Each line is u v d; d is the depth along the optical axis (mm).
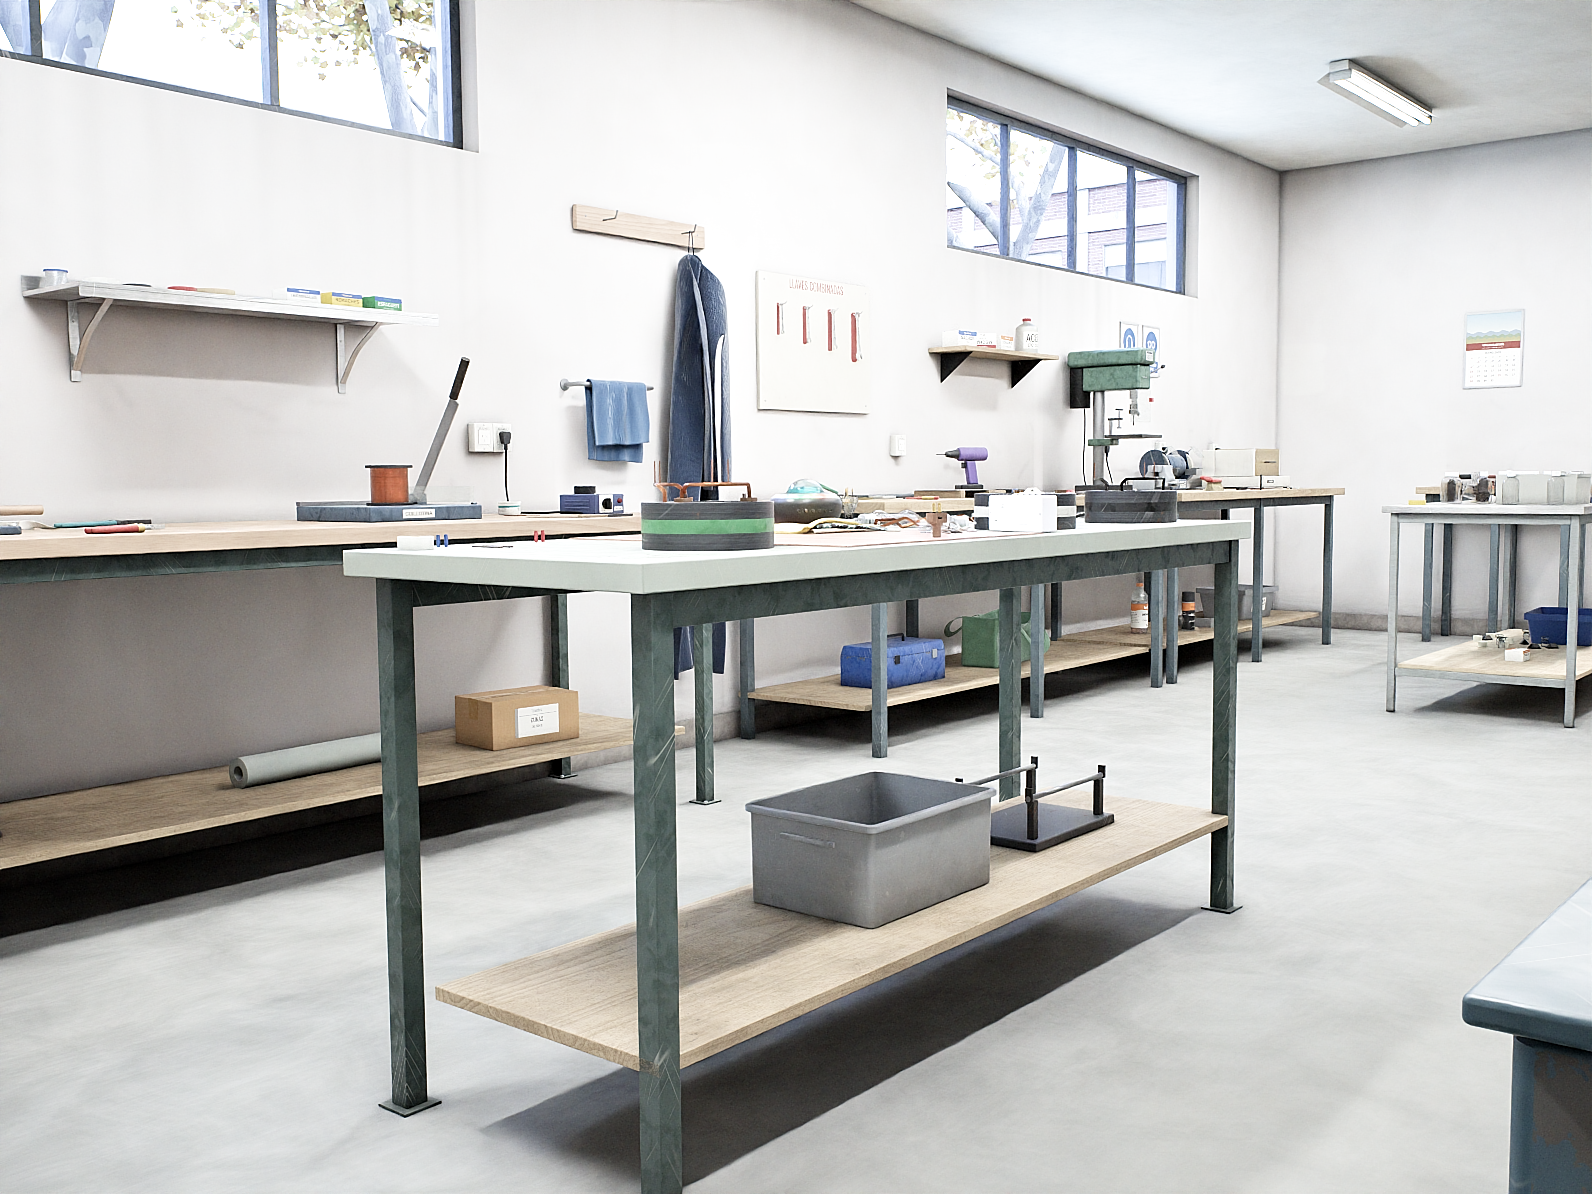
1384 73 7150
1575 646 5670
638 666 1925
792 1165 2133
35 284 3610
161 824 3341
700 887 3588
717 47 5425
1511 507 5759
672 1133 1975
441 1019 2724
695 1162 2145
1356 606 9341
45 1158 2176
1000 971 2960
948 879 2685
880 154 6210
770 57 5651
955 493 5706
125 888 3625
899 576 2326
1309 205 9359
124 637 3825
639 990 1965
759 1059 2523
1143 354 7170
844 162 6027
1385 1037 2596
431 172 4488
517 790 4729
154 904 3485
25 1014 2769
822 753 5316
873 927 2518
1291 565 9589
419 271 4471
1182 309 8464
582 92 4936
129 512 3820
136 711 3858
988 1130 2241
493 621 4746
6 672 3604
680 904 3446
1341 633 9135
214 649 4017
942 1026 2666
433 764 4019
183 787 3745
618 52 5052
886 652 5209
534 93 4780
